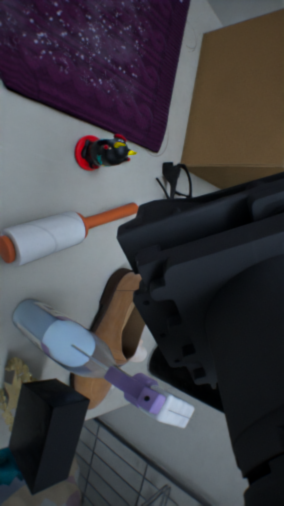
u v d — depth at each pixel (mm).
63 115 381
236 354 74
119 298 470
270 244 86
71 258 436
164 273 91
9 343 376
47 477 275
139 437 1107
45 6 312
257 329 72
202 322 104
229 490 838
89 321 484
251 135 499
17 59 303
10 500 779
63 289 433
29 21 302
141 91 463
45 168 377
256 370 65
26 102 338
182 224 108
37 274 396
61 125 382
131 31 421
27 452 280
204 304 99
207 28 597
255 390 62
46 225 347
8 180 342
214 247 89
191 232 110
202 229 109
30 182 365
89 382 457
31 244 326
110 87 413
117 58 412
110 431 1139
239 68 522
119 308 463
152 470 1040
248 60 510
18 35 297
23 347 394
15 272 370
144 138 493
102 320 476
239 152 513
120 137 376
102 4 371
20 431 295
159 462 1027
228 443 873
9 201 348
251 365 68
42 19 313
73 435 292
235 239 89
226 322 85
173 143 573
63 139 389
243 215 106
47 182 384
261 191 99
